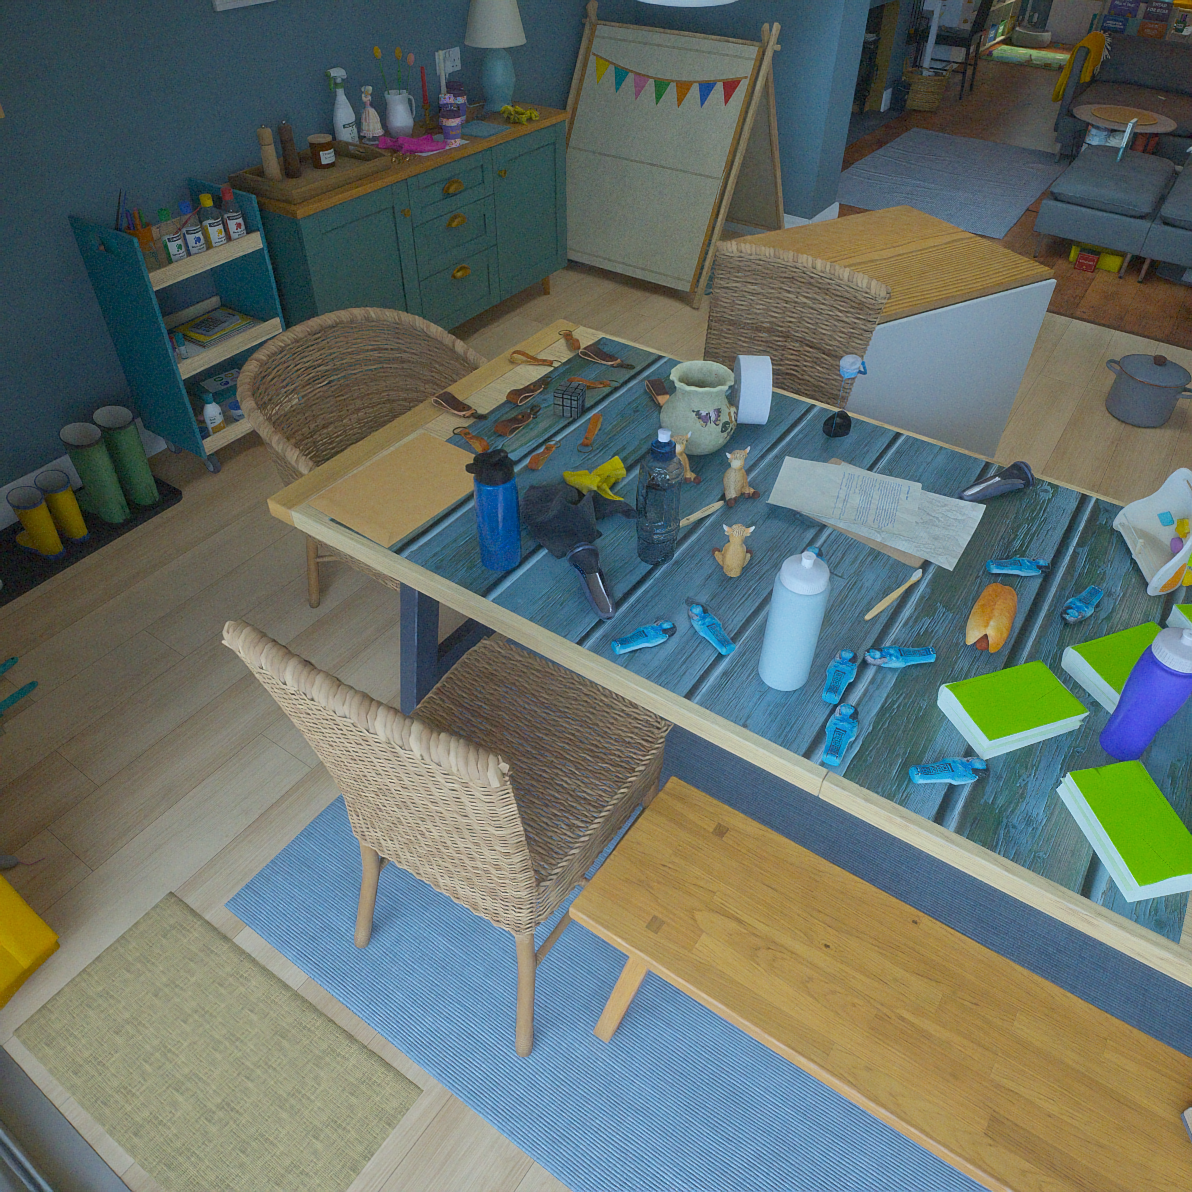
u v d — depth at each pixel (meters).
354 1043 1.679
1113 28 7.302
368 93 3.219
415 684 1.980
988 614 1.435
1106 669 1.357
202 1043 1.672
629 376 2.109
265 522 2.886
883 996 1.307
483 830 1.207
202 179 2.939
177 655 2.440
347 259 3.055
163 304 3.002
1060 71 8.155
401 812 1.324
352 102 3.311
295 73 3.065
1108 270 4.534
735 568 1.558
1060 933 1.850
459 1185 1.507
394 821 1.397
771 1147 1.551
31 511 2.589
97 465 2.675
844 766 1.270
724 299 2.315
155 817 2.052
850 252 2.595
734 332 2.342
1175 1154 1.143
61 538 2.807
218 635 2.499
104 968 1.776
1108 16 7.281
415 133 3.433
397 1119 1.581
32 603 2.590
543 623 1.483
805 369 2.267
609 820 1.567
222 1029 1.693
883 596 1.539
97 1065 1.636
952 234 2.721
